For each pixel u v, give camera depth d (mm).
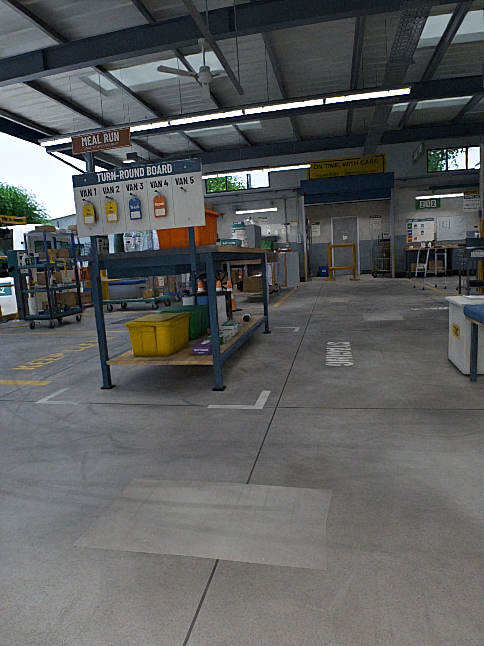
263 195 12199
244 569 1015
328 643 793
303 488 1365
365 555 1033
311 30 6024
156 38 5396
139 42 5454
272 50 6570
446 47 6373
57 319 6327
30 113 8432
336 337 3827
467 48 6713
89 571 1033
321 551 1060
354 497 1292
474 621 809
